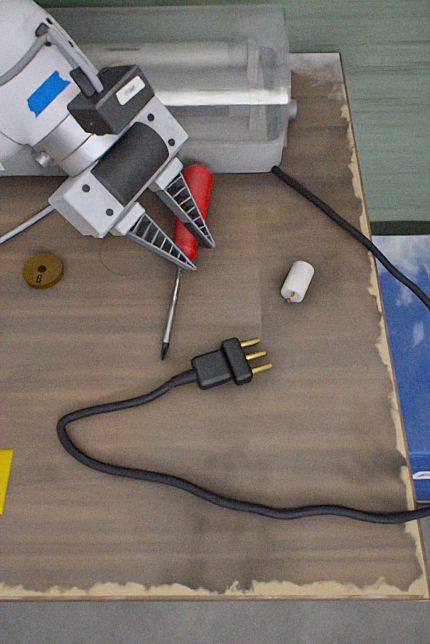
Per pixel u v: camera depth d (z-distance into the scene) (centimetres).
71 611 117.1
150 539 39.7
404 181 86.0
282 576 38.4
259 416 43.9
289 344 46.9
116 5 60.5
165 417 44.0
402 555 38.9
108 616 116.5
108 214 41.5
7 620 116.5
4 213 54.2
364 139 78.2
